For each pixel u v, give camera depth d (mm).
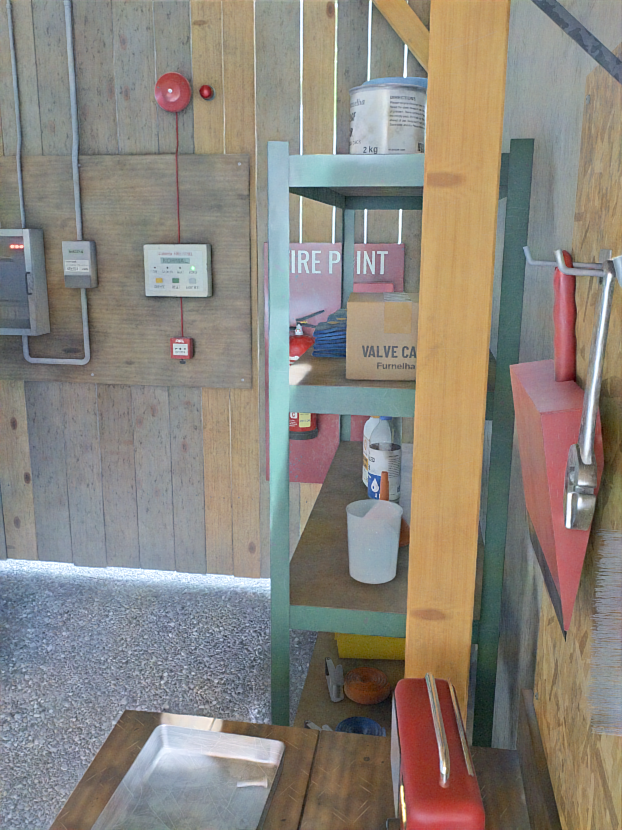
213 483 3486
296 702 2706
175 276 3193
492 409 1253
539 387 726
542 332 1215
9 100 3220
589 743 699
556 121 1162
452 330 1043
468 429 1071
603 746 649
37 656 3003
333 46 2977
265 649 3058
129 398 3452
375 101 1328
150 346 3357
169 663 2945
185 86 3034
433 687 955
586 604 733
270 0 2972
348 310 1312
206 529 3546
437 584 1133
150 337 3347
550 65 1244
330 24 2960
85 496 3602
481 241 1010
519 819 989
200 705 2685
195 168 3146
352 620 1381
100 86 3148
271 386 1298
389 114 1328
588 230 793
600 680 424
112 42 3101
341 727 1645
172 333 3327
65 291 3357
